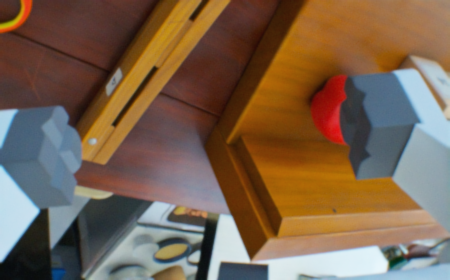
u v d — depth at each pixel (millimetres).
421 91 76
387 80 79
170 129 483
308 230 415
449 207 73
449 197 71
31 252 644
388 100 75
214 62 431
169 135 490
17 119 81
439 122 70
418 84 77
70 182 87
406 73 80
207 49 415
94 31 359
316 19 382
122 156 489
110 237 938
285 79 428
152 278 1052
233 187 453
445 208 74
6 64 352
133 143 480
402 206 498
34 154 75
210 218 743
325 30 396
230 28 406
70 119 422
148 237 908
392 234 502
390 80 79
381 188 509
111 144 419
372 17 403
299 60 414
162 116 463
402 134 73
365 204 467
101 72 393
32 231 674
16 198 80
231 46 423
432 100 74
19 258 623
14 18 325
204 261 724
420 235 548
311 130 511
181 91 445
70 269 2182
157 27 344
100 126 396
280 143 491
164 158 518
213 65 433
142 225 880
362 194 481
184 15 337
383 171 83
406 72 80
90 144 406
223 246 729
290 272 861
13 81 366
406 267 1333
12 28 323
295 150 493
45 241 677
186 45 360
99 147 417
